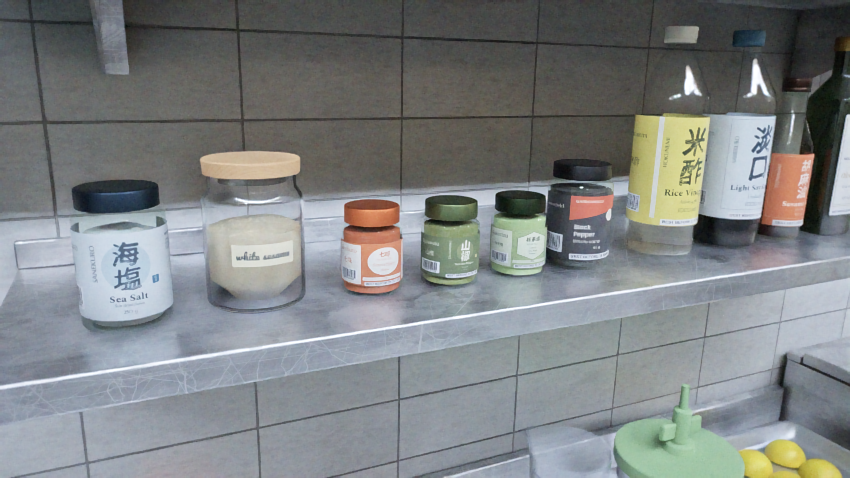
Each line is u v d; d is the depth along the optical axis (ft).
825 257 2.584
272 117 2.514
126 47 2.223
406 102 2.730
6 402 1.436
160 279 1.751
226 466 2.777
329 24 2.521
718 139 2.603
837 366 3.895
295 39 2.481
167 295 1.788
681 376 3.862
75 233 1.658
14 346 1.623
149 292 1.724
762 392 4.111
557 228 2.348
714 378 3.994
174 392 1.588
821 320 4.315
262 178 1.777
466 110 2.856
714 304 3.834
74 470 2.515
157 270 1.737
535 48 2.927
